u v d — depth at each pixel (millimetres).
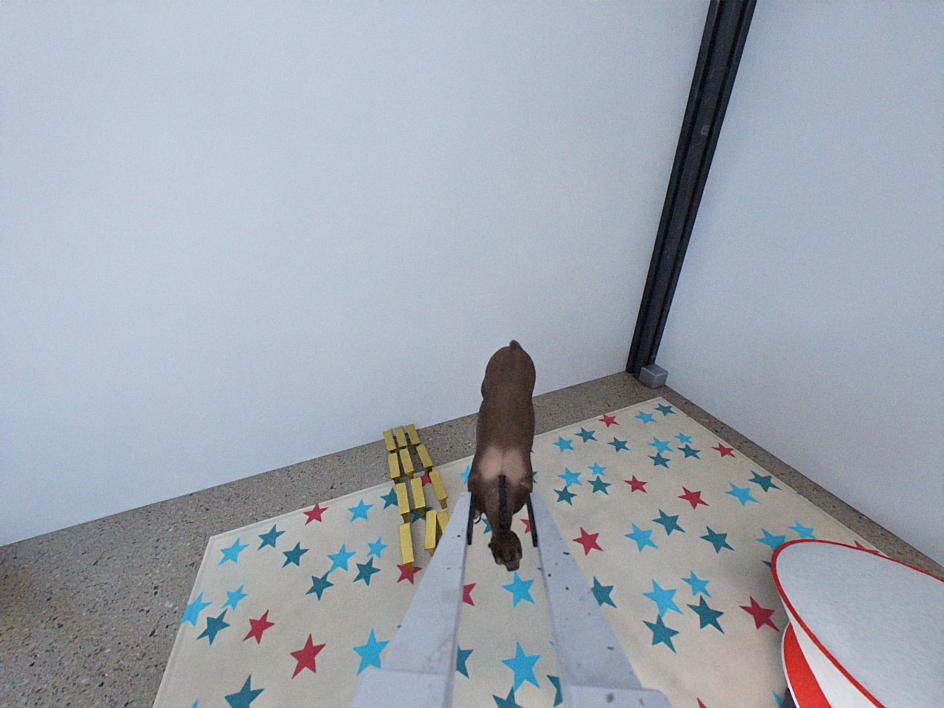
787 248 458
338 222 437
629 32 434
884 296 381
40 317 387
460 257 513
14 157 320
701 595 381
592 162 504
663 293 634
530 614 379
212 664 362
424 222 471
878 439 414
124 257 384
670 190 562
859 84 362
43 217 347
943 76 311
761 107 449
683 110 509
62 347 408
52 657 379
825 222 415
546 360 678
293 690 339
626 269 627
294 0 327
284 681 345
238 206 395
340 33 349
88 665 370
